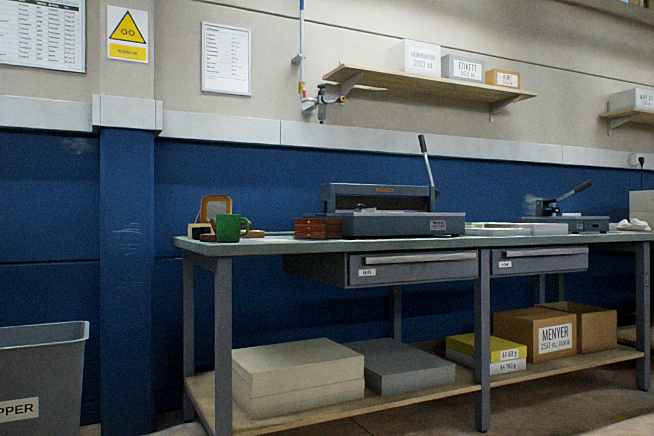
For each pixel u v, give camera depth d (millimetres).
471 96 2882
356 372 1820
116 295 1930
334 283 1788
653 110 3362
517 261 2058
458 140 2860
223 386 1512
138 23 1967
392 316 2557
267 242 1586
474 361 2007
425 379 1922
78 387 1453
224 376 1513
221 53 2312
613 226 3007
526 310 2505
